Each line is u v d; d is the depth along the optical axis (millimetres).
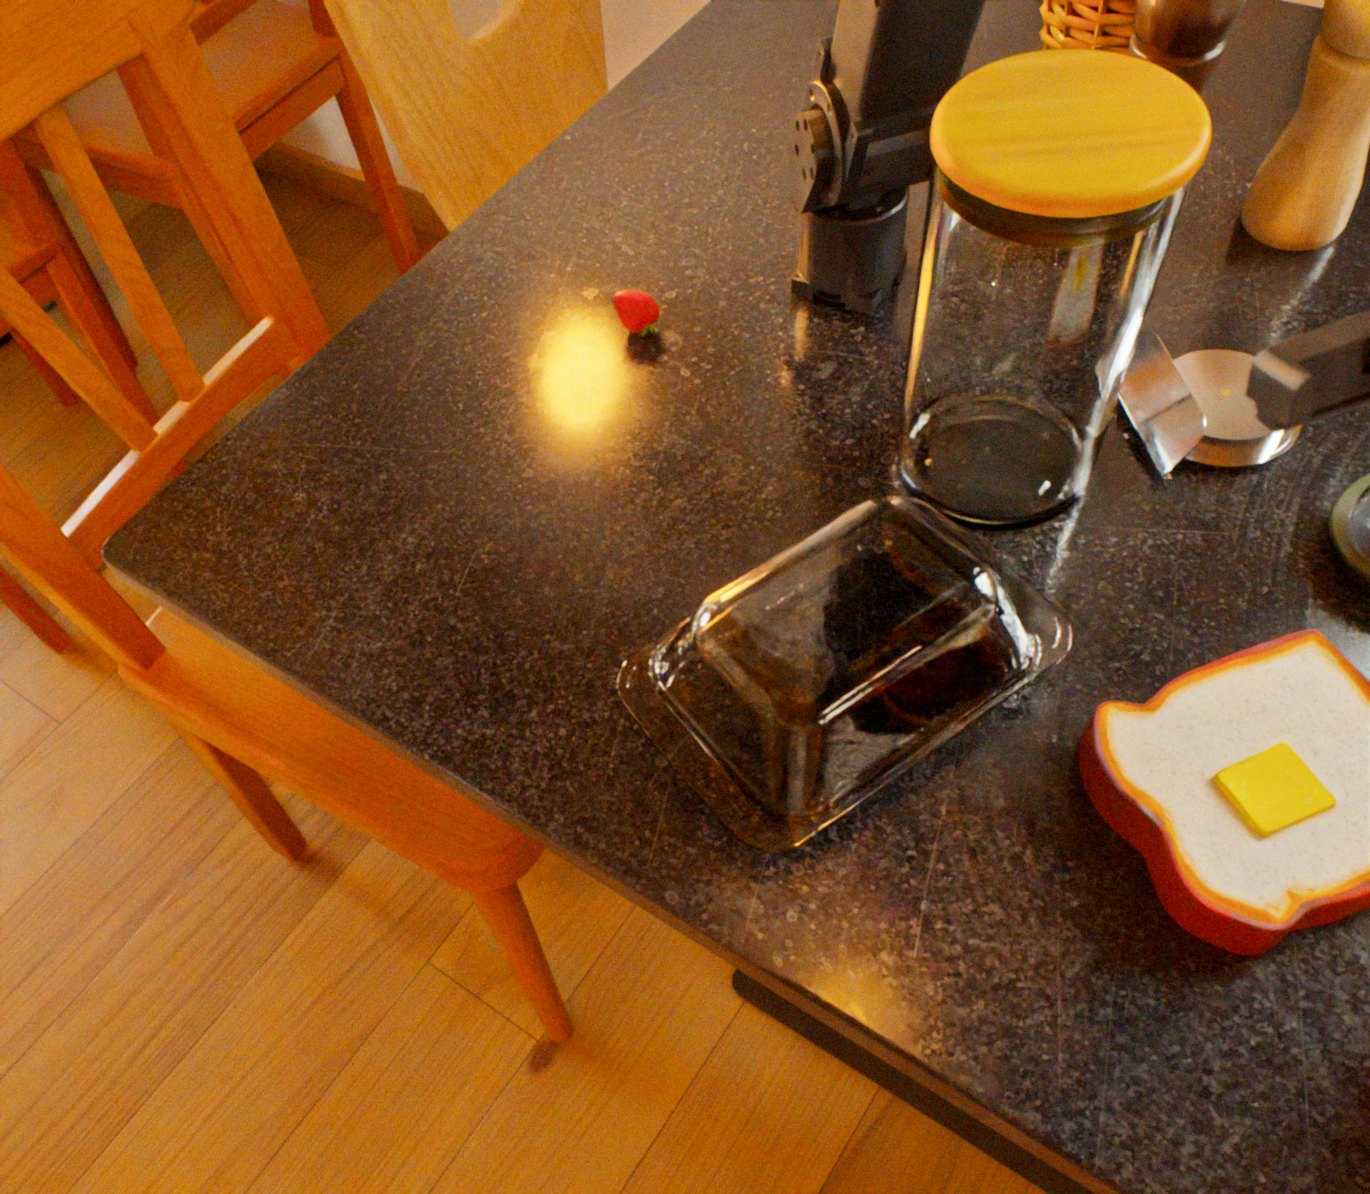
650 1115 1172
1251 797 458
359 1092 1220
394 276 1982
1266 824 451
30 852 1433
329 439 676
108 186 1520
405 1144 1185
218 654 980
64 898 1392
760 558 589
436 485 645
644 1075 1194
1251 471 582
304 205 2132
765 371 664
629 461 638
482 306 727
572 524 617
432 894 1336
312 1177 1178
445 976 1279
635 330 684
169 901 1372
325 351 721
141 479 938
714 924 485
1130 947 459
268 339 1008
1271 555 553
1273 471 580
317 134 2045
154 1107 1238
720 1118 1162
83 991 1322
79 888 1397
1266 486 576
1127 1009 446
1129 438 603
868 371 654
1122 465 594
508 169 1115
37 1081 1270
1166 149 430
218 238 1506
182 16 854
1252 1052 432
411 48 982
